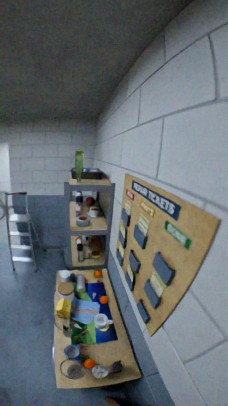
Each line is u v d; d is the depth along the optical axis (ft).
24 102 3.744
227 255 0.668
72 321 2.279
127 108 2.377
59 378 1.060
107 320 2.181
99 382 1.095
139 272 1.875
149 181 1.716
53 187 7.797
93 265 3.988
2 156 12.700
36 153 6.925
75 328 2.131
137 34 1.055
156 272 1.441
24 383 1.446
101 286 3.314
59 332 1.986
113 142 3.441
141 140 1.892
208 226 0.825
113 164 3.491
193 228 0.968
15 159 6.730
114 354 1.665
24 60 1.504
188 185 1.059
